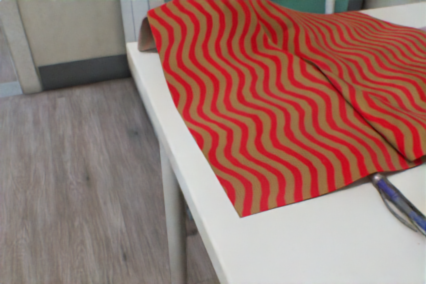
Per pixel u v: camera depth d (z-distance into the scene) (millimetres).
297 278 269
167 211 674
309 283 266
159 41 445
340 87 395
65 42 1734
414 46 511
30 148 1524
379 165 342
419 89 433
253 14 455
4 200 1326
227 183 333
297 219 307
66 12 1664
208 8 447
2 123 1640
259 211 311
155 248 1188
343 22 551
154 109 417
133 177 1411
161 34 445
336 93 401
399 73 456
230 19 451
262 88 422
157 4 1023
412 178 342
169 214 676
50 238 1212
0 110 1709
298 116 388
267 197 322
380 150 362
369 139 370
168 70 433
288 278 269
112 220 1266
